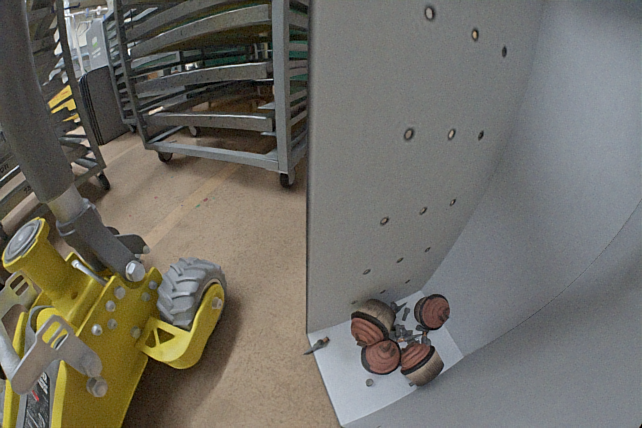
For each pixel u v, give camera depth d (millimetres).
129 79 533
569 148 113
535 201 163
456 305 301
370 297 310
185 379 253
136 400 201
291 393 257
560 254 134
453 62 109
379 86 110
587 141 91
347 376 277
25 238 102
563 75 94
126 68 503
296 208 594
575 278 114
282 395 254
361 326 263
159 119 624
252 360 295
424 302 319
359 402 243
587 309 55
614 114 56
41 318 124
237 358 295
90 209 186
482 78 122
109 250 207
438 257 309
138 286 240
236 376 271
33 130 95
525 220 179
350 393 256
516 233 192
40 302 141
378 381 268
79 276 168
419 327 324
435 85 118
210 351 298
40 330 81
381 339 265
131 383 182
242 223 544
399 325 319
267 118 499
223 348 306
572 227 120
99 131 1040
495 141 176
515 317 189
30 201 600
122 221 530
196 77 473
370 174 151
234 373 275
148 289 258
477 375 130
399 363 259
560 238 135
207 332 276
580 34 56
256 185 678
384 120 125
